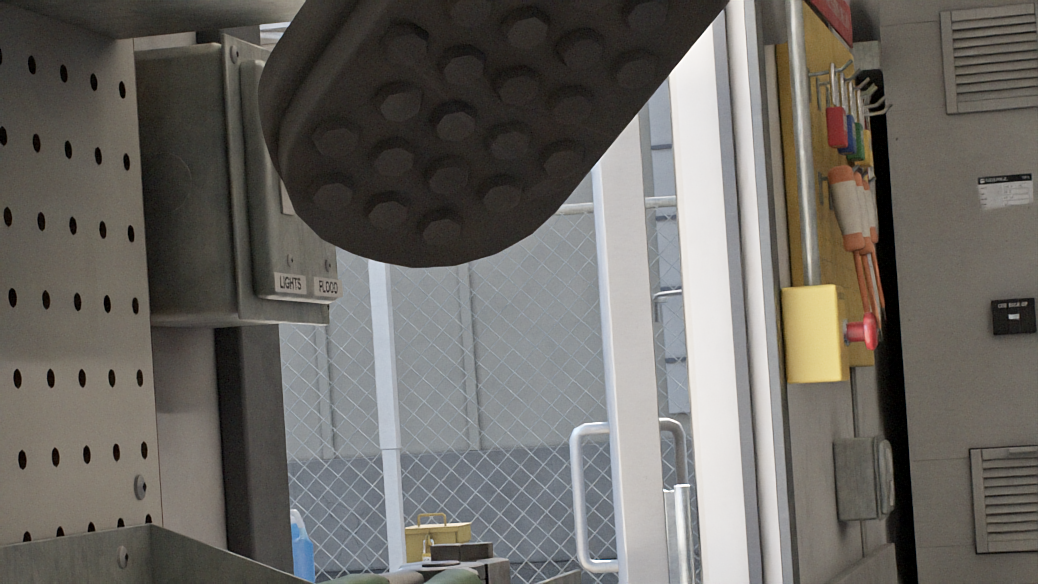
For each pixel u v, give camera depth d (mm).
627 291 2658
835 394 3199
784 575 2620
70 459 835
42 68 835
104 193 879
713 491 2639
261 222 933
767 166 2639
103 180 879
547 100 165
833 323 2643
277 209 940
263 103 168
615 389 2657
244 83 936
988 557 3658
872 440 3117
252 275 936
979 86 3662
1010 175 3655
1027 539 3636
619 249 2660
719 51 2629
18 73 817
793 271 2846
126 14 846
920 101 3688
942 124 3680
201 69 929
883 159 4074
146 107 934
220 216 927
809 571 2837
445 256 174
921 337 3684
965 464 3667
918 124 3688
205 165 928
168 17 858
